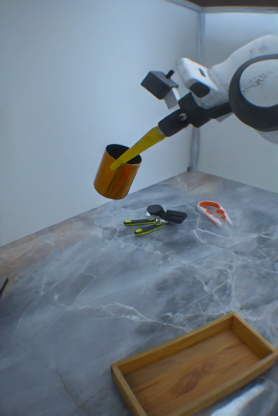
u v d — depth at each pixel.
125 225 1.105
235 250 0.967
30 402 0.468
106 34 1.003
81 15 0.893
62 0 0.816
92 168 1.174
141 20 1.101
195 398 0.482
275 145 1.375
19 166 0.927
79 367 0.557
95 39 0.976
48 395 0.488
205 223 1.140
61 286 0.791
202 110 0.468
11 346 0.590
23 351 0.581
